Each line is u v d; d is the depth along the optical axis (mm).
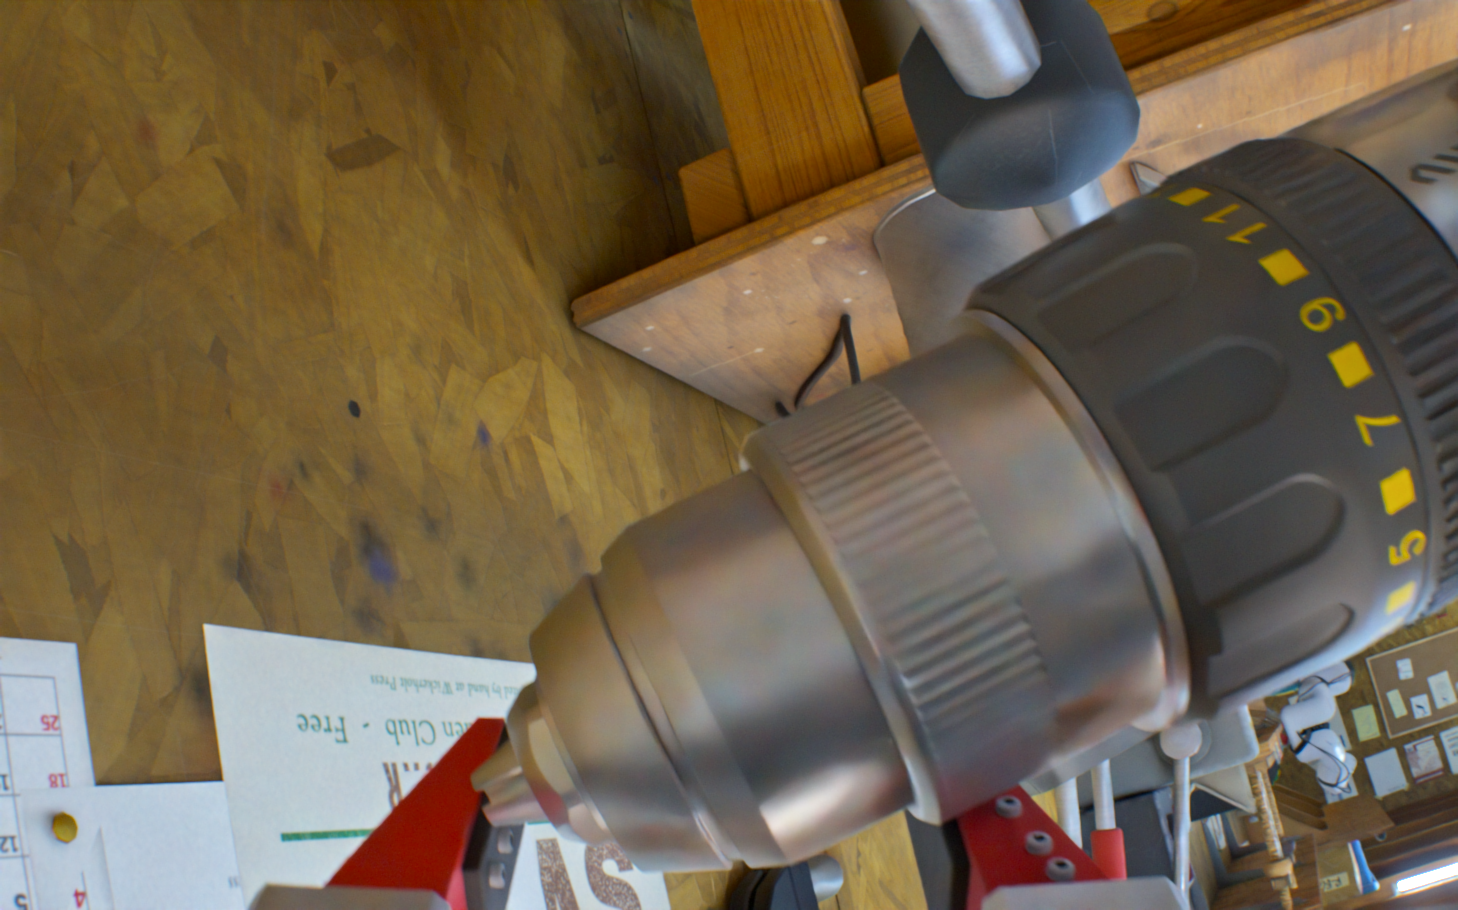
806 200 687
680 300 730
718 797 114
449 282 628
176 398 426
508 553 599
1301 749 3768
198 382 439
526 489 634
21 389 360
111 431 392
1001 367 121
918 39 304
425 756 488
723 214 777
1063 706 116
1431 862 5095
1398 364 110
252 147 509
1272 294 112
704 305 745
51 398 371
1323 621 117
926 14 255
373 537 508
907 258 675
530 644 125
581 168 830
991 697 113
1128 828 1214
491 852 130
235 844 382
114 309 409
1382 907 4608
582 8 930
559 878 542
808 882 708
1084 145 296
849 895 837
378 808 452
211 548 420
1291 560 111
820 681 113
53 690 336
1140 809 1212
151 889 344
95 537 372
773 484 119
